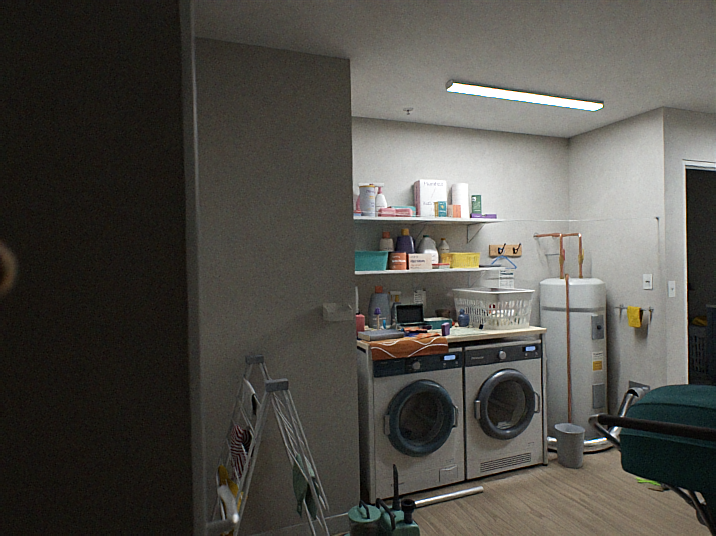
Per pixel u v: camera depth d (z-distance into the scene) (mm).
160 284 406
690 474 1146
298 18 1977
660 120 3259
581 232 3922
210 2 1843
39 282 373
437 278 3558
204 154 2127
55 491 378
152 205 404
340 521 2363
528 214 3877
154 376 405
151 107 403
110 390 392
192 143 508
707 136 3415
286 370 2270
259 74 2217
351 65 2458
